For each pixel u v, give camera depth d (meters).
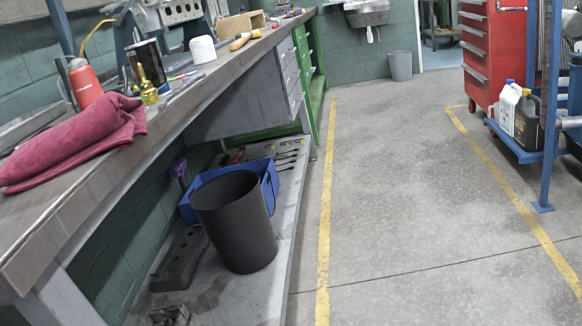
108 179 0.354
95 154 0.345
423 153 2.319
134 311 1.089
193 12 1.030
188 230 1.408
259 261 1.230
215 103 1.612
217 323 1.048
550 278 1.371
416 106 3.084
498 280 1.387
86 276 0.934
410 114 2.929
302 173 1.837
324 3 3.211
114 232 1.124
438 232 1.655
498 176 2.021
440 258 1.514
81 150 0.340
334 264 1.525
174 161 1.512
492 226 1.662
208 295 1.152
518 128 1.887
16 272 0.207
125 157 0.392
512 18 2.007
